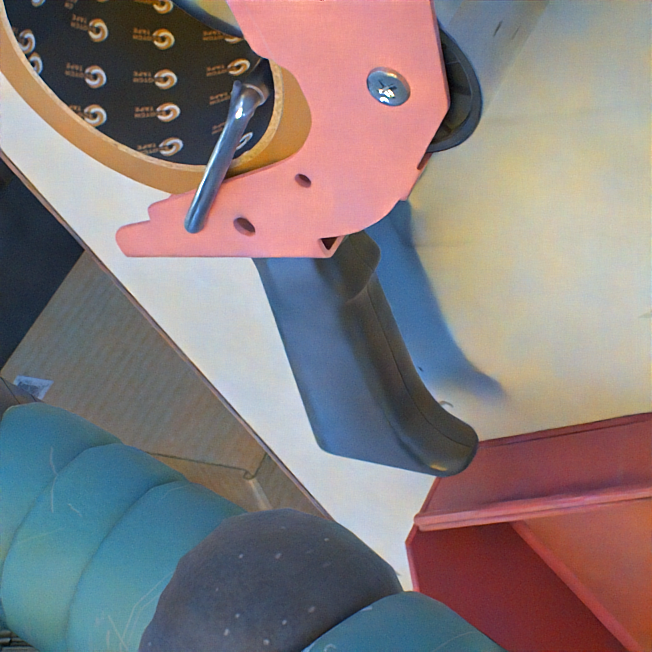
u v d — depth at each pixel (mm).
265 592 119
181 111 436
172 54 447
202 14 463
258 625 119
